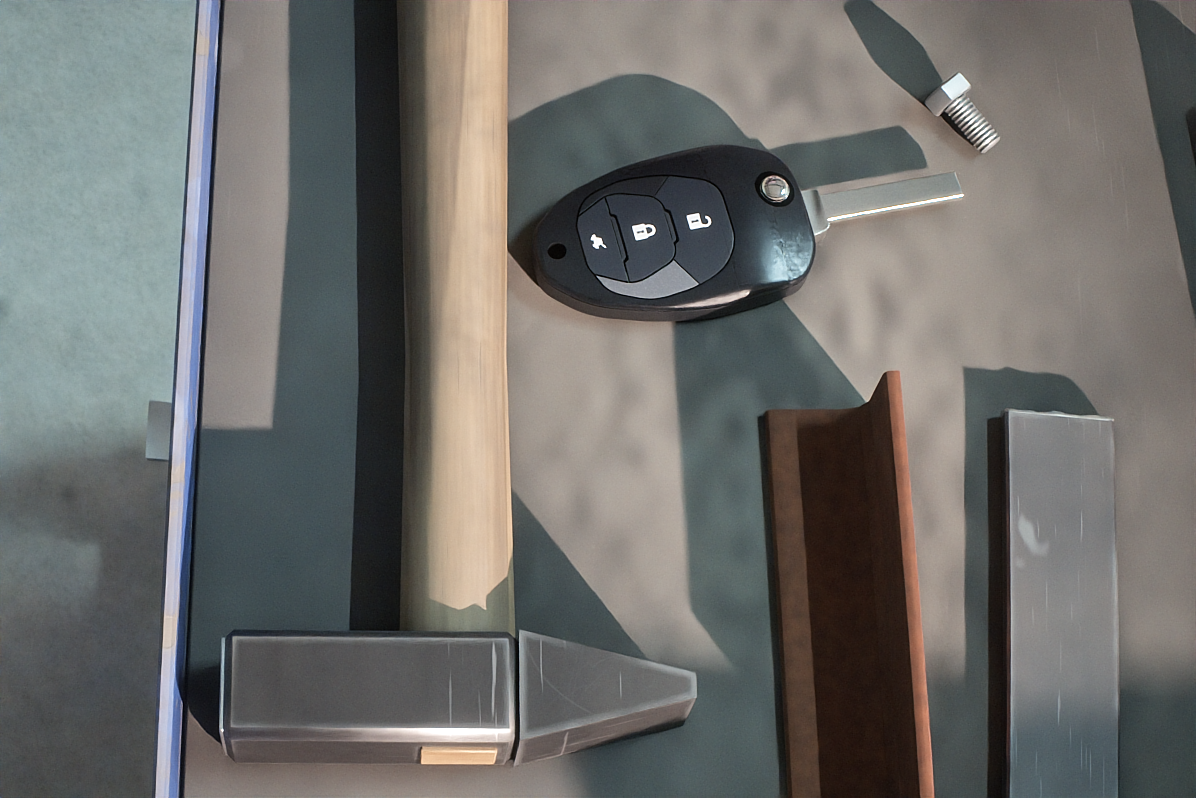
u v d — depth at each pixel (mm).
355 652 579
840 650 603
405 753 585
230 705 575
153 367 1521
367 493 620
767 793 596
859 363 632
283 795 596
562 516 618
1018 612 605
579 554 615
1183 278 641
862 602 607
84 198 1558
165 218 1553
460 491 596
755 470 622
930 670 606
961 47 662
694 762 599
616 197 633
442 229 619
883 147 652
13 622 1470
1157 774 598
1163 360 633
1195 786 597
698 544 616
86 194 1559
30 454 1503
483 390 606
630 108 654
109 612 1472
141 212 1555
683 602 611
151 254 1545
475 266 616
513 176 648
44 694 1456
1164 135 654
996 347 634
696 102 655
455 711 574
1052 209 646
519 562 614
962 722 602
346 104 654
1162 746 600
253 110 654
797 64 659
